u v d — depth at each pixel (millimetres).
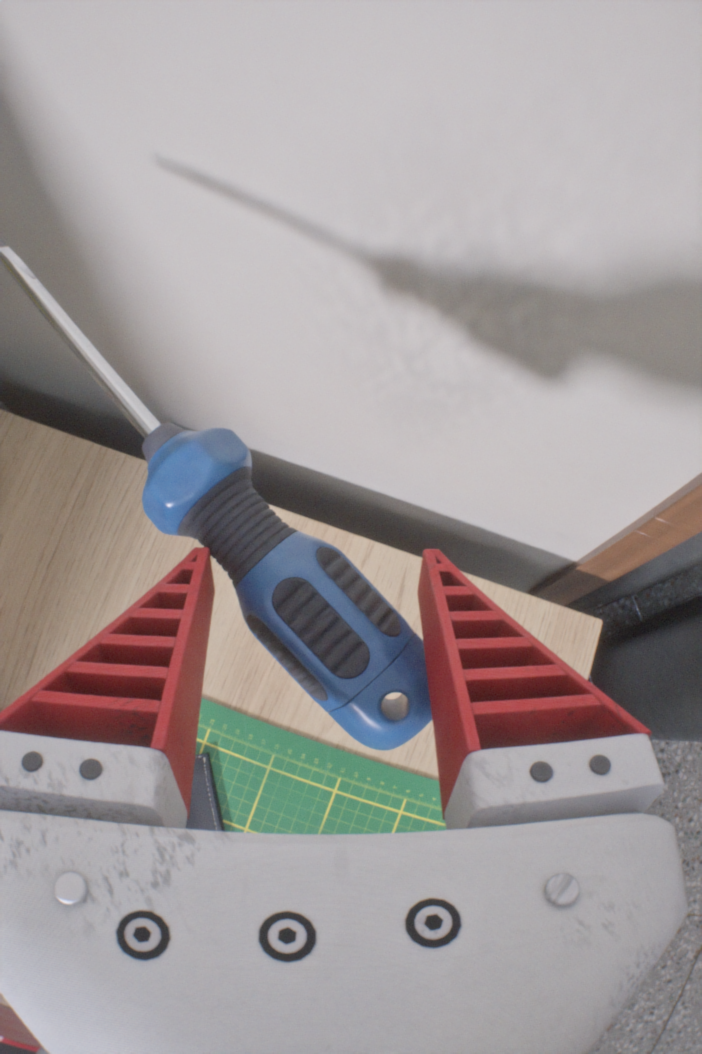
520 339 284
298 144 217
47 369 530
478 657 136
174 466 158
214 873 83
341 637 153
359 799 426
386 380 364
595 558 475
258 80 190
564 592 579
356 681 152
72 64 195
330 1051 61
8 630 457
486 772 106
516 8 133
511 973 70
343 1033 64
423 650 162
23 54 191
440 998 68
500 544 546
